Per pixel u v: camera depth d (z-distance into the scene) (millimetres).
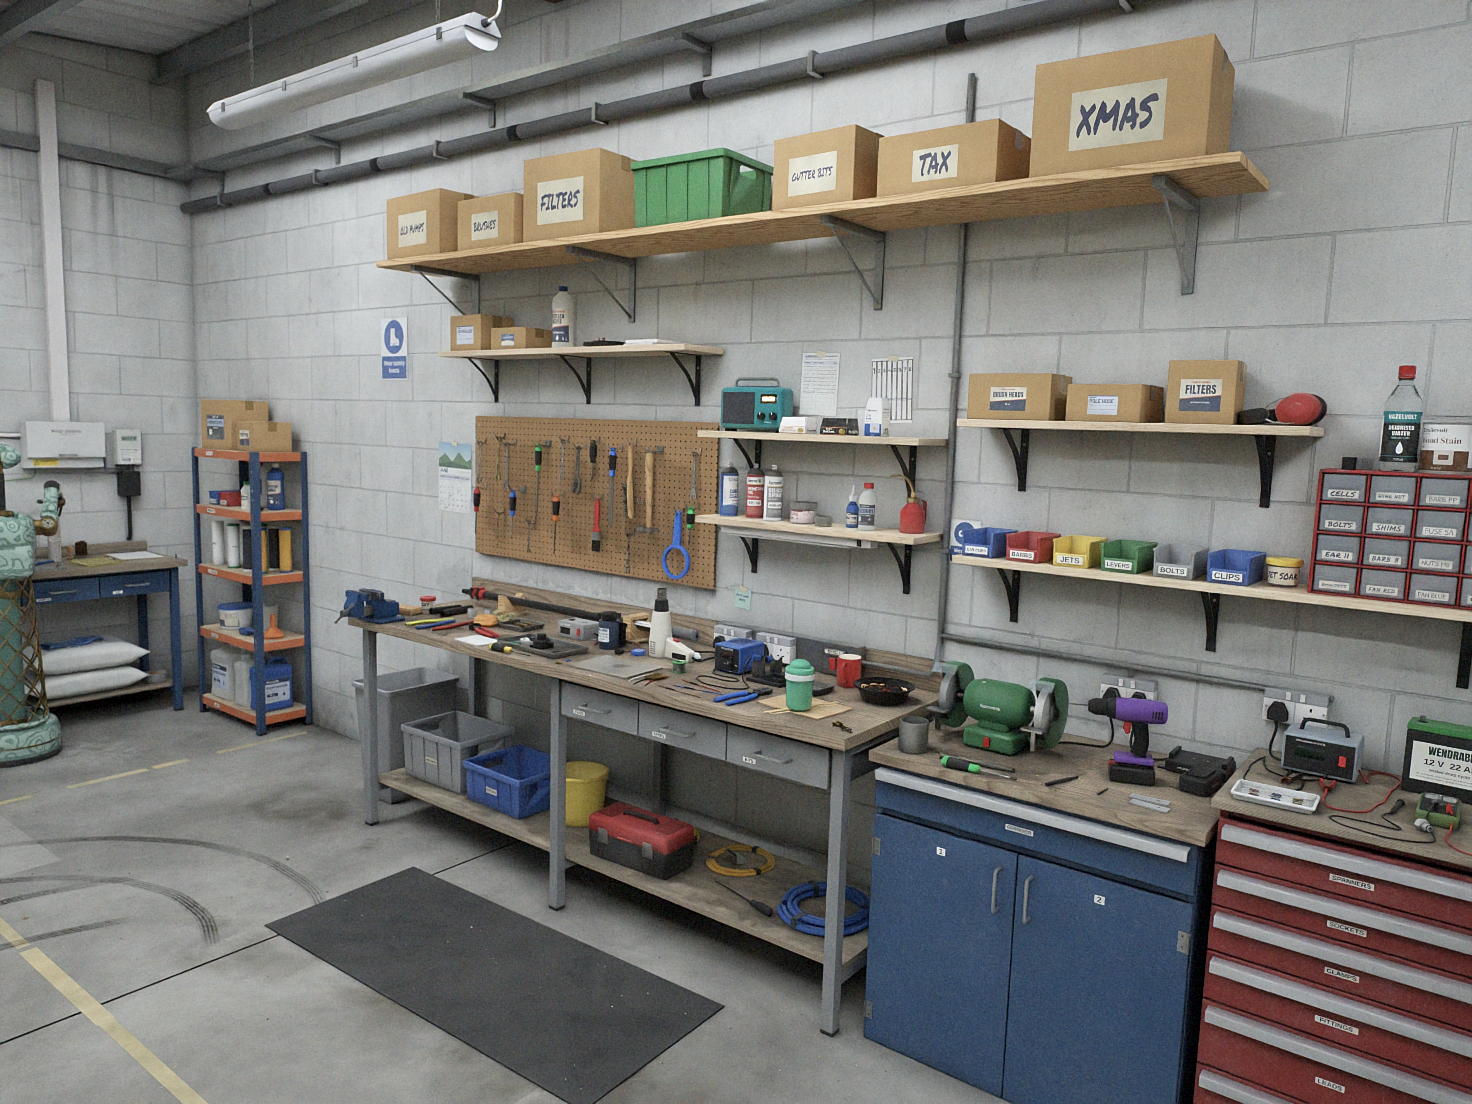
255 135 5575
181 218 6064
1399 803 2280
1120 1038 2448
